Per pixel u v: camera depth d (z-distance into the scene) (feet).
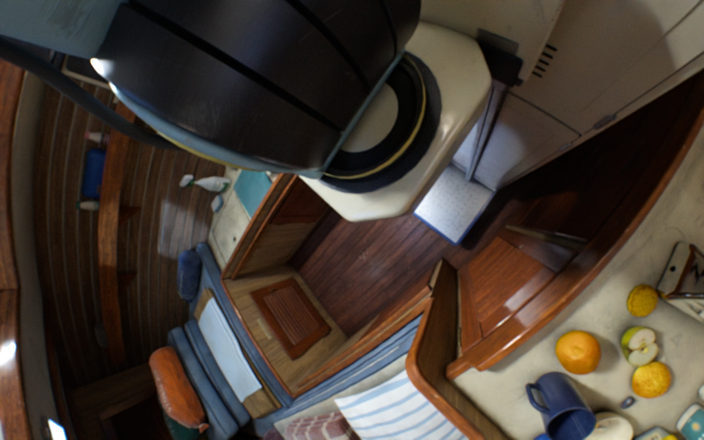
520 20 0.335
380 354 1.969
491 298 1.574
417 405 1.151
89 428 1.329
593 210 1.152
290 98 0.192
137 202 2.475
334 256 4.676
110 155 1.657
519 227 2.549
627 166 1.117
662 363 0.579
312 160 0.274
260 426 2.665
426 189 0.571
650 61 0.276
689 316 0.573
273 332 3.265
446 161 0.563
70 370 1.532
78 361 1.683
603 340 0.773
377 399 1.318
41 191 1.213
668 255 0.670
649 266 0.713
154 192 2.690
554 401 0.678
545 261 1.289
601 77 0.417
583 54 0.405
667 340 0.613
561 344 0.782
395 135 0.530
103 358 2.110
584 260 0.860
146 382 2.648
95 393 1.769
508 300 1.324
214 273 3.368
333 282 4.652
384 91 0.550
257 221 3.051
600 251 0.790
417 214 3.516
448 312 1.944
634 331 0.647
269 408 2.386
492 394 0.968
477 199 3.172
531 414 0.862
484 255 2.861
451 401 0.933
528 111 0.833
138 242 2.619
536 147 1.049
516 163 1.462
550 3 0.258
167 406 1.953
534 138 0.986
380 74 0.287
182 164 2.964
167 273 3.205
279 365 2.871
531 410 0.867
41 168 1.171
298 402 2.361
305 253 4.994
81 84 1.343
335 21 0.166
